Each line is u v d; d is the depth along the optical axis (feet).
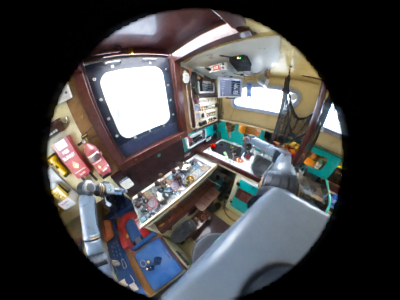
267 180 0.619
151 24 0.562
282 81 1.490
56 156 0.670
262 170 3.038
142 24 0.510
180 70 1.912
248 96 2.351
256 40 0.675
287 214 0.252
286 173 0.572
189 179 2.707
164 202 2.138
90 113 1.000
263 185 0.627
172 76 1.876
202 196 3.197
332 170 1.221
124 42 0.735
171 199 2.202
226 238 0.261
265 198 0.345
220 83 2.085
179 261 1.709
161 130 2.437
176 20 0.585
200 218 3.302
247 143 2.229
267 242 0.200
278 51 0.703
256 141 1.870
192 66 1.965
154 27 0.639
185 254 2.687
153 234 2.293
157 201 2.165
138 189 2.349
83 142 0.976
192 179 2.696
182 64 1.817
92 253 0.405
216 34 0.788
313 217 0.189
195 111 2.697
